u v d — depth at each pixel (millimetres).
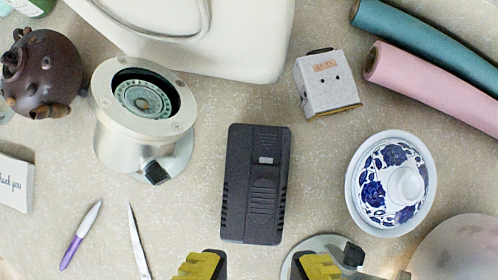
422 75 218
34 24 299
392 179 180
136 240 261
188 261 112
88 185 273
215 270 107
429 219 251
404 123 261
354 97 227
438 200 252
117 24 158
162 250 264
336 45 271
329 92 228
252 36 163
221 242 261
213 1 127
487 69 219
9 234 275
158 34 184
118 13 151
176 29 170
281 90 270
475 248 157
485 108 212
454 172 253
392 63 221
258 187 228
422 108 261
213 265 110
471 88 216
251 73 237
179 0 129
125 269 264
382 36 255
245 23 148
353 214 194
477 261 145
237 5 129
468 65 225
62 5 297
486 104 211
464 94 214
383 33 248
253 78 251
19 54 185
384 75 230
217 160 268
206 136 270
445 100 223
